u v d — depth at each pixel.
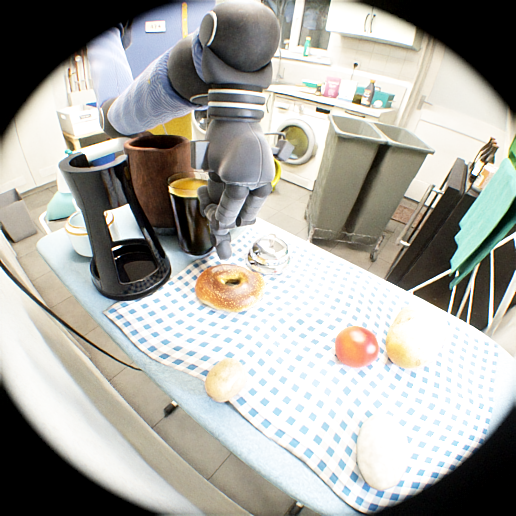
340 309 0.394
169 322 0.348
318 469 0.233
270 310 0.382
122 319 0.337
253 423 0.263
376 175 1.458
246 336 0.340
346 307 0.398
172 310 0.362
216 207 0.324
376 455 0.220
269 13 0.192
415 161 1.322
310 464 0.236
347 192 1.514
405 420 0.279
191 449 0.889
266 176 0.261
